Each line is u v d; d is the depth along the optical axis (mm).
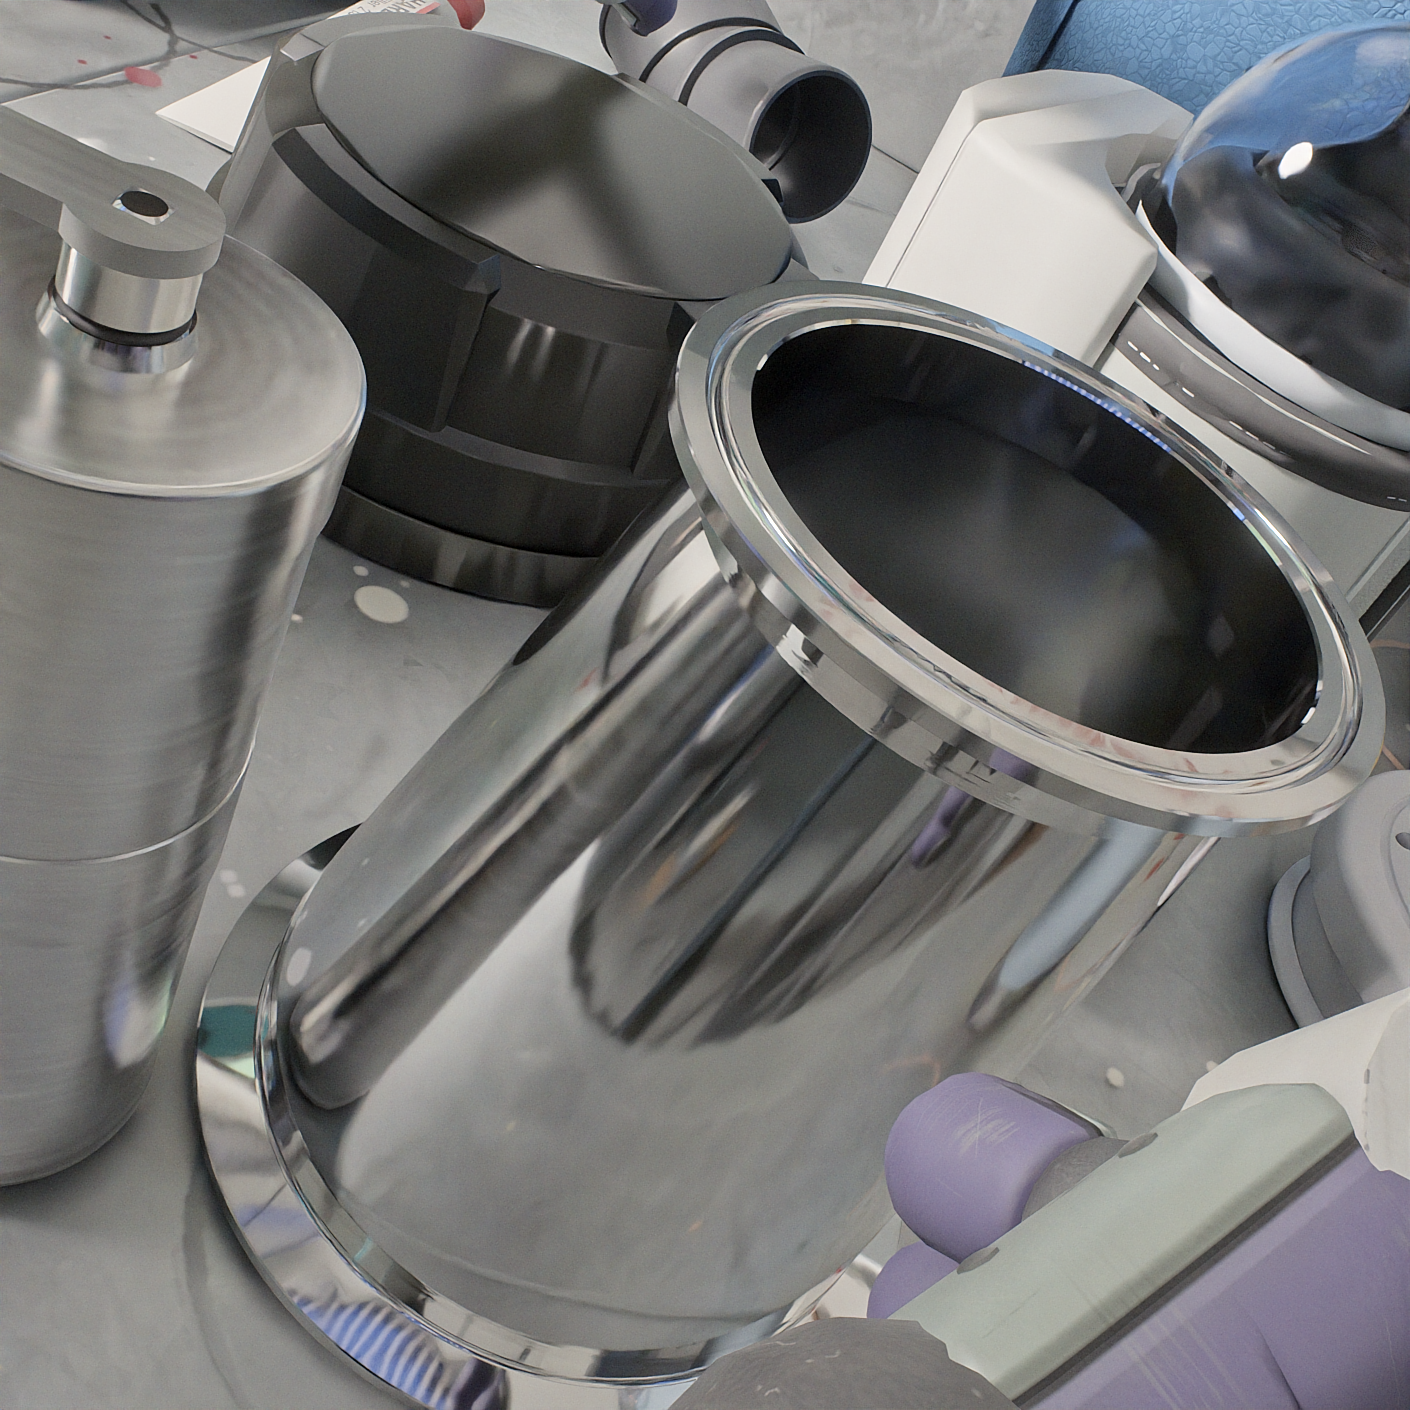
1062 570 229
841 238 562
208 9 498
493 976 195
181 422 147
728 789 172
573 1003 189
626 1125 192
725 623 171
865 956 175
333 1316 217
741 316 191
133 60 456
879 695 152
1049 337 254
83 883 173
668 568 181
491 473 333
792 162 540
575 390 329
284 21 513
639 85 411
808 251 543
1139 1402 63
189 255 144
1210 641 211
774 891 173
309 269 321
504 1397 217
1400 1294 68
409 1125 207
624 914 183
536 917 190
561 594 351
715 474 163
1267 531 207
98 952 184
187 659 158
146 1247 218
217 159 433
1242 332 241
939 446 224
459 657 330
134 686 156
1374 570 262
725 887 175
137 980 196
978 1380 63
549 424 332
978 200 251
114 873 175
